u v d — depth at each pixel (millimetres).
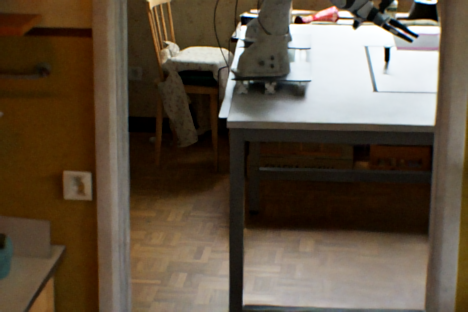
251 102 4569
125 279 3632
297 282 5366
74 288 3613
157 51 6778
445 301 3490
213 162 6999
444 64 3326
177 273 5451
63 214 3554
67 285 3612
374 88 4784
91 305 3622
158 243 5795
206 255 5656
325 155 6670
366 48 5475
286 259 5617
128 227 3602
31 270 3378
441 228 3436
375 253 5696
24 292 3236
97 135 3464
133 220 6088
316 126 4320
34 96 3468
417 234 5934
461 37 3286
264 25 4755
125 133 3512
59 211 3553
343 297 5216
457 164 3380
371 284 5351
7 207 3566
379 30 5859
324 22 6456
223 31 7368
